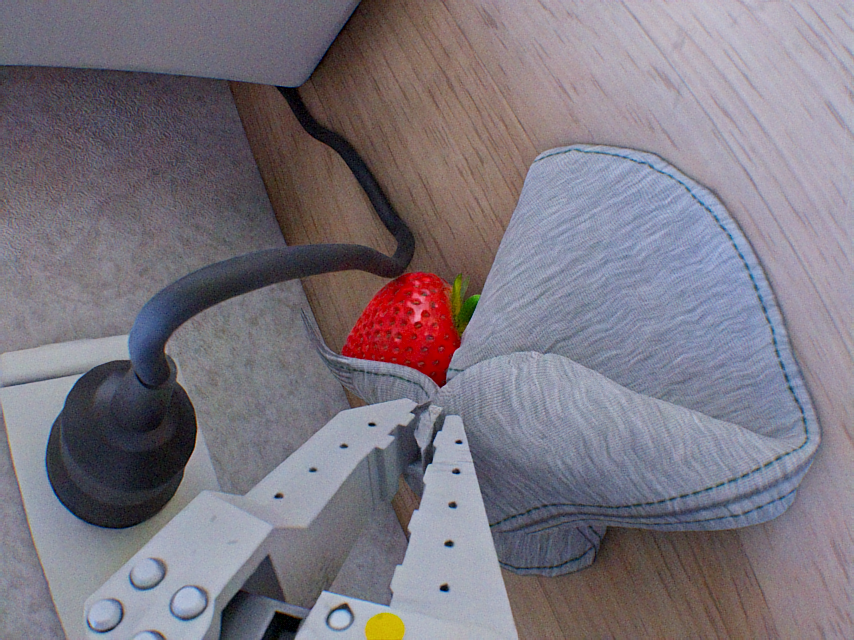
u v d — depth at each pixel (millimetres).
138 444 110
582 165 143
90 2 142
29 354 142
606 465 122
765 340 120
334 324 247
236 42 187
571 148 147
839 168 104
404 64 195
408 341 155
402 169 203
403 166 203
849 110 100
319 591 110
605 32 139
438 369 157
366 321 167
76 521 130
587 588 167
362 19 208
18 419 132
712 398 131
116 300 207
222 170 269
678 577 144
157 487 119
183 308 76
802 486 117
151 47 171
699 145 127
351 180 226
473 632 76
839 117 102
